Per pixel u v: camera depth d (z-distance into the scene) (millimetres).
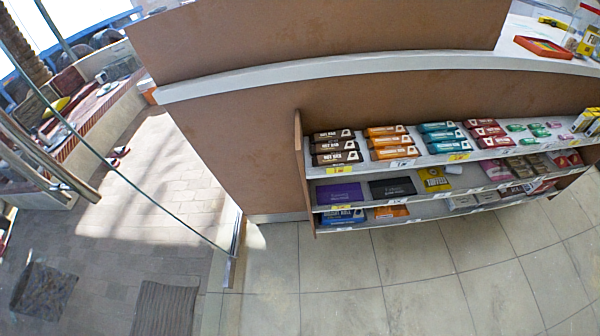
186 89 435
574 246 717
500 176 580
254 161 663
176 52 396
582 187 915
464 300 740
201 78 439
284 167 693
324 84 455
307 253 1013
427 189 609
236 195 833
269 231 1121
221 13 345
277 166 687
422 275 855
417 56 388
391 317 763
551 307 586
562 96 442
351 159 475
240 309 862
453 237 943
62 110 1888
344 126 556
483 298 722
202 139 577
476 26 351
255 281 946
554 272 681
